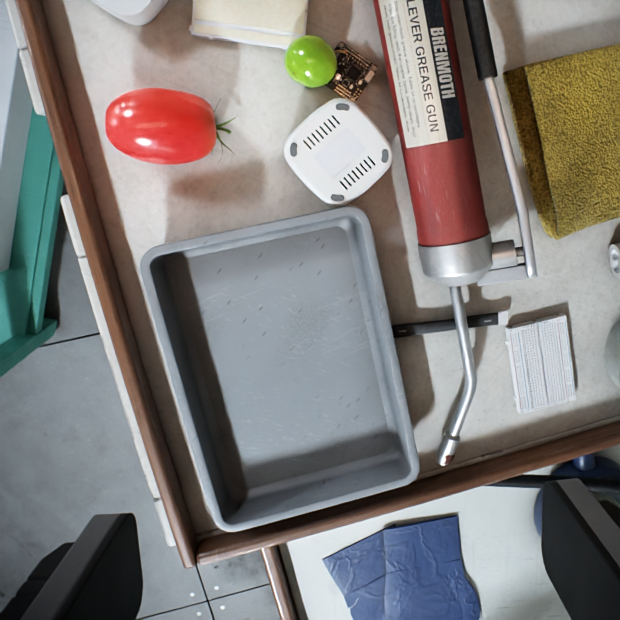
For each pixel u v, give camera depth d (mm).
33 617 84
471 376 483
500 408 525
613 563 94
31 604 87
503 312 502
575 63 472
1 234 1075
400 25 411
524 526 689
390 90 445
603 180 494
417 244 469
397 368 464
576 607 107
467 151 434
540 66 467
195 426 443
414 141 429
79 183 411
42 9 405
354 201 473
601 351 536
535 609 711
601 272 524
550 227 493
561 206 485
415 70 415
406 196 480
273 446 487
